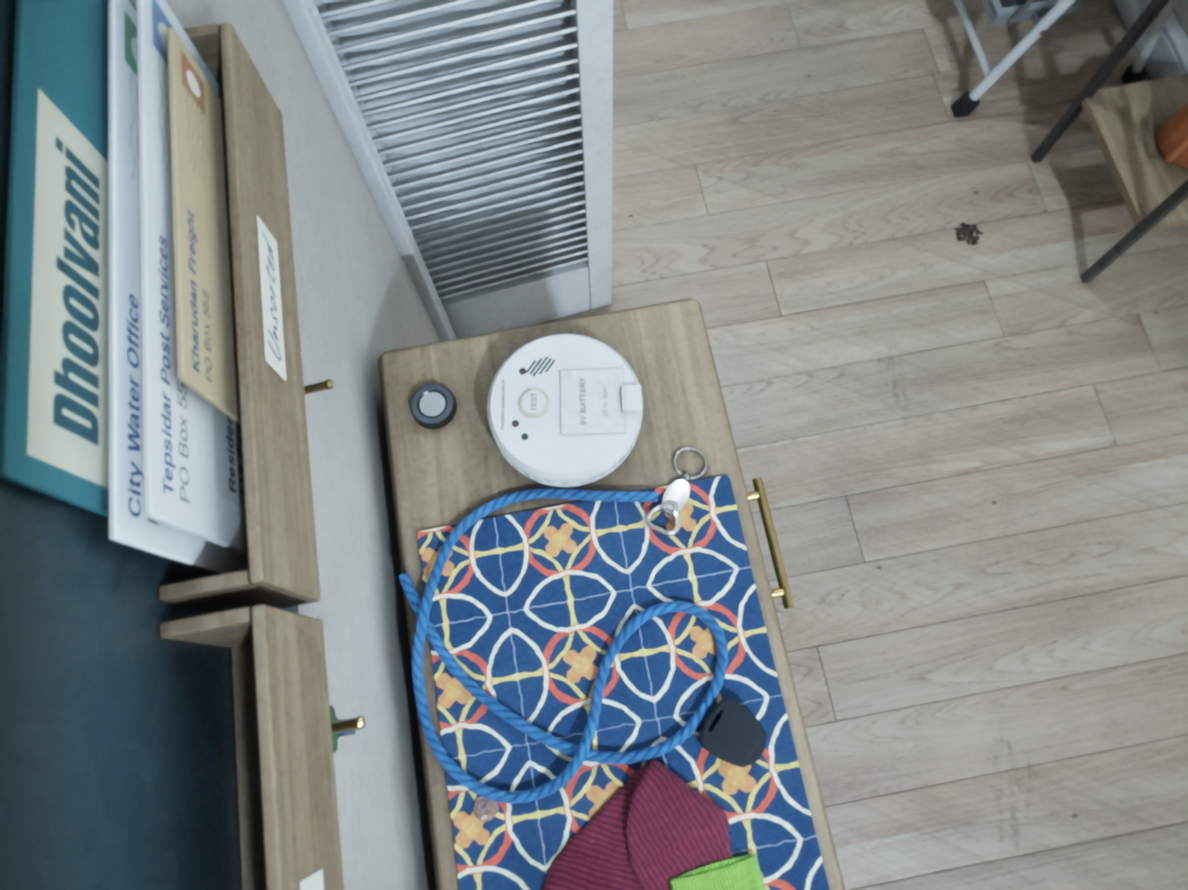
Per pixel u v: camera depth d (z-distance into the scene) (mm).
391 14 964
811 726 1409
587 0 920
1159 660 1430
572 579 693
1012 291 1651
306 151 703
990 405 1579
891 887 1331
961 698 1418
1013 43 1838
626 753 643
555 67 1006
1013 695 1417
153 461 279
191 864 298
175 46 349
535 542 703
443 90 1008
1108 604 1461
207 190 355
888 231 1699
